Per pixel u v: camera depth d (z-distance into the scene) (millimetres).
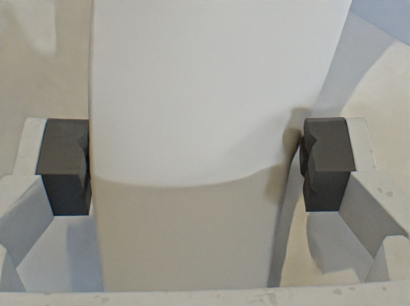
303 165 156
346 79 191
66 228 165
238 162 144
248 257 141
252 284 141
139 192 138
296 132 156
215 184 141
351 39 210
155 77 145
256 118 150
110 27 151
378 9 589
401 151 176
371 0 588
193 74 147
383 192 136
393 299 110
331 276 155
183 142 141
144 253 136
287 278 156
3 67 178
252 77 152
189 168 140
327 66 166
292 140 155
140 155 139
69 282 165
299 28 160
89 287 163
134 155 139
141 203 137
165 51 148
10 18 184
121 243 136
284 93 155
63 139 137
